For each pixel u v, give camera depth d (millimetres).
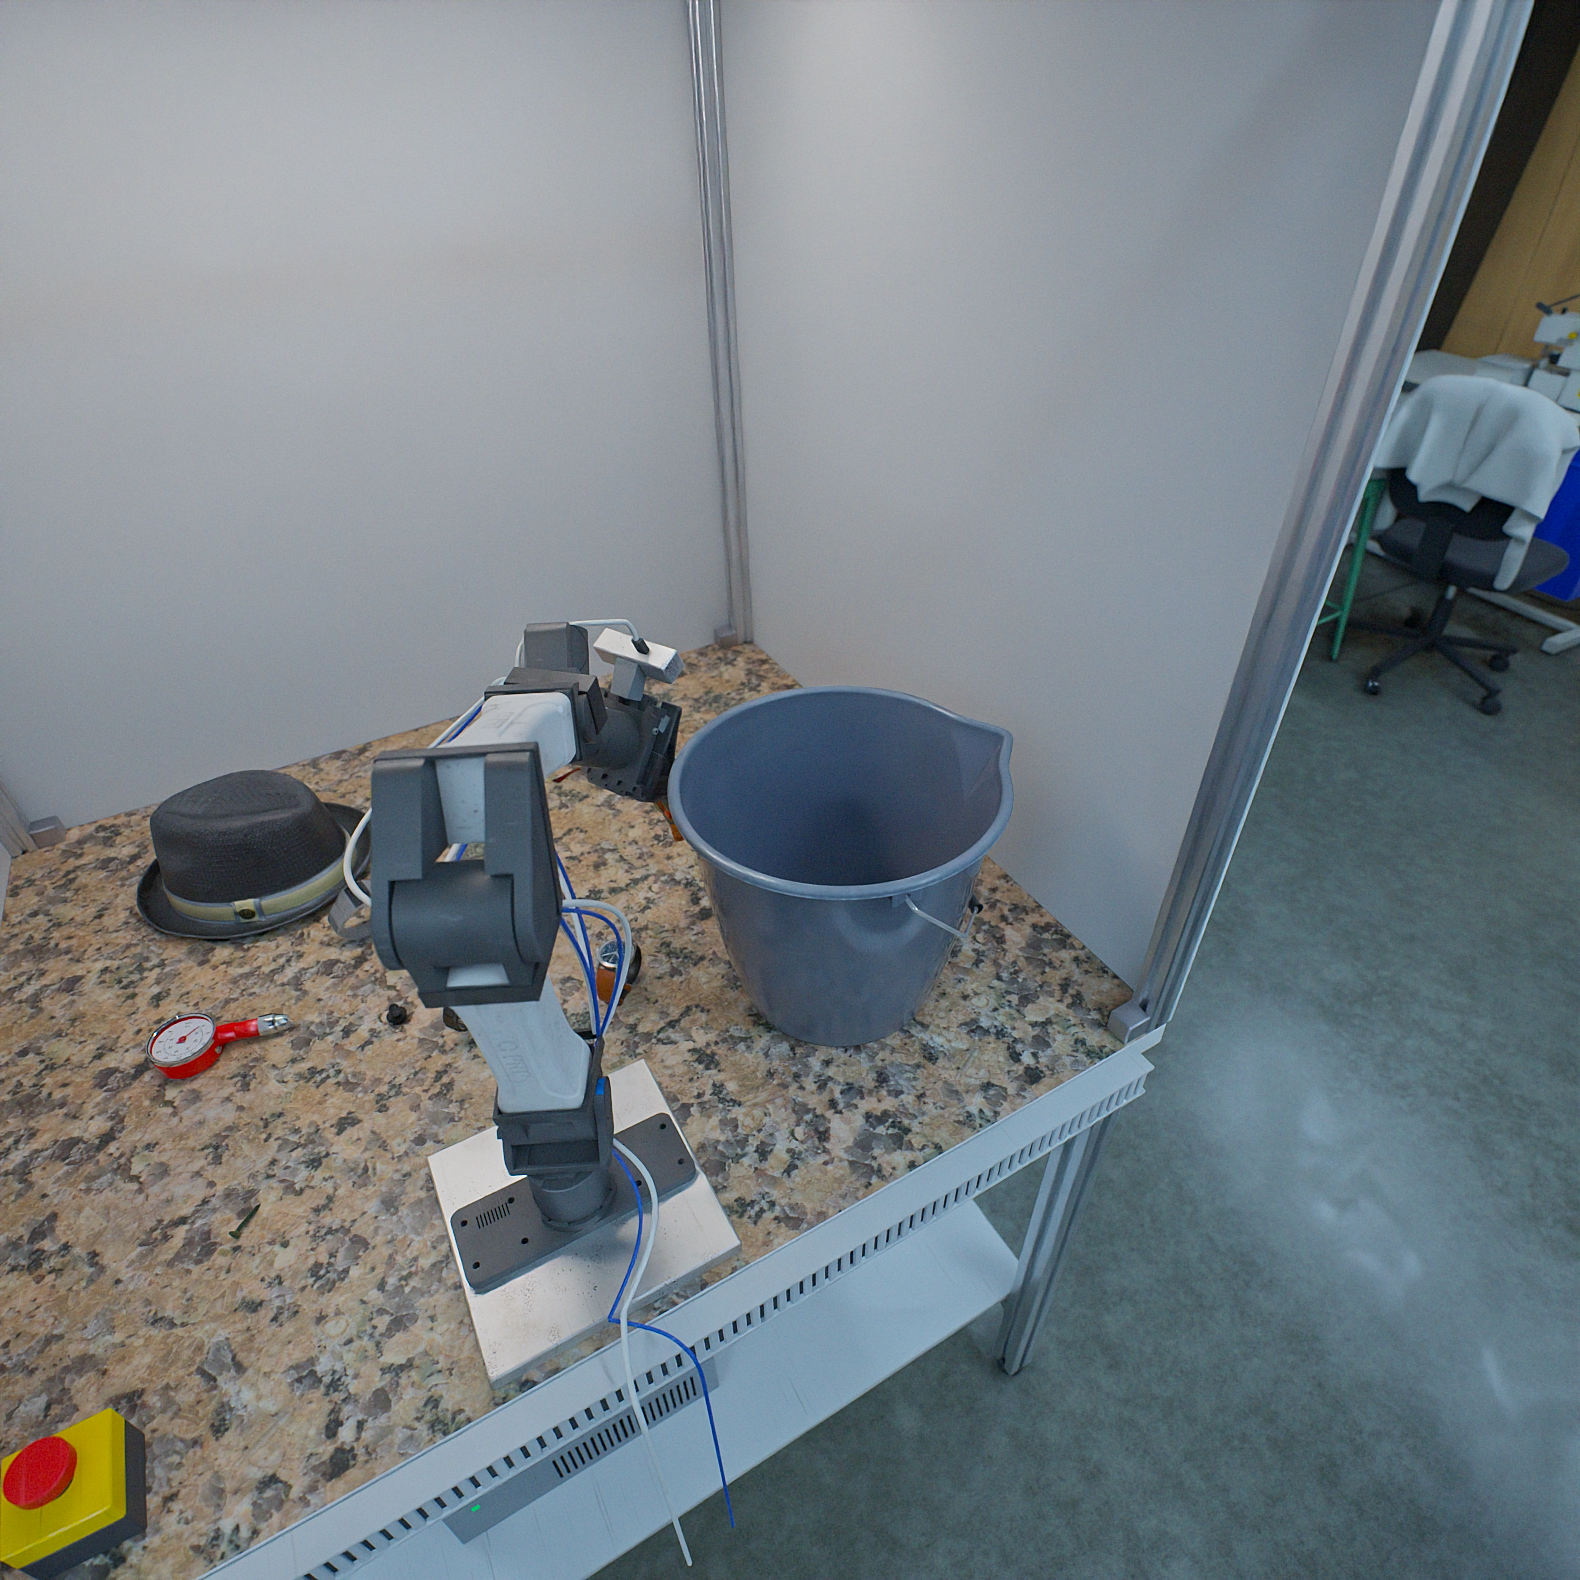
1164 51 627
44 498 1026
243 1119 881
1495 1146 1818
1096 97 684
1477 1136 1836
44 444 1000
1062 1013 968
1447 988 2130
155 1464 662
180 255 973
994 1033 950
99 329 972
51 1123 880
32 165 881
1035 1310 1352
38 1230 798
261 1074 921
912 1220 825
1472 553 2915
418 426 1178
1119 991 990
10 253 907
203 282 994
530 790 531
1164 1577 1307
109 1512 600
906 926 786
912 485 1047
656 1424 1260
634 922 1079
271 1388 700
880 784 1005
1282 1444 1431
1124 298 721
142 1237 792
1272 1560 1319
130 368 1003
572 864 1158
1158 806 870
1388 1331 1556
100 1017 979
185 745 1244
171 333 1004
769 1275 765
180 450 1065
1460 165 493
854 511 1173
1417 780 2746
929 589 1084
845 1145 854
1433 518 2781
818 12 923
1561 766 2793
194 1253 781
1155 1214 1723
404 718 1382
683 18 1082
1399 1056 1987
